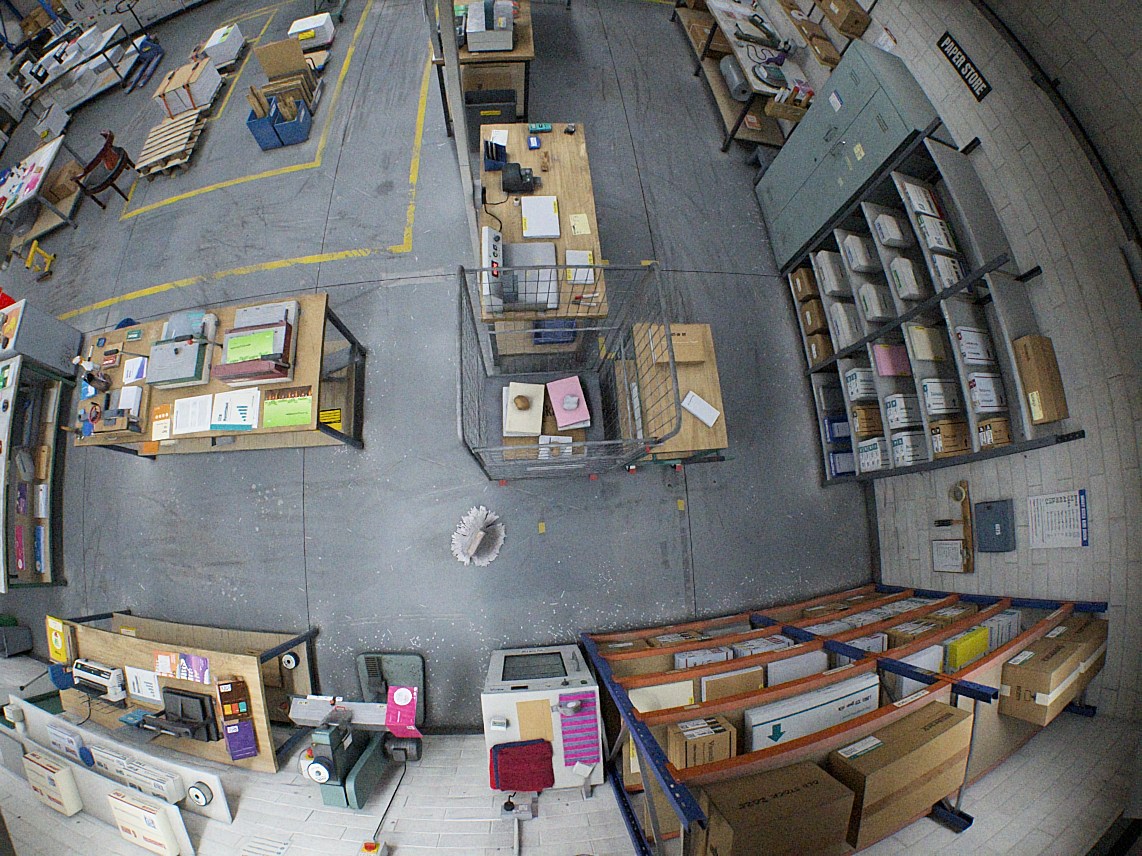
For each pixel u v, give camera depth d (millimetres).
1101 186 939
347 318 3214
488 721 1935
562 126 2690
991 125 1513
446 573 2930
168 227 3279
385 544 2935
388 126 3602
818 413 3240
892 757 926
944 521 2325
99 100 3658
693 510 3124
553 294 2396
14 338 2077
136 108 3607
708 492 3156
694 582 3029
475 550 2592
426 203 3448
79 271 3131
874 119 2068
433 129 3616
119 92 3685
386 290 3277
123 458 2859
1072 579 1330
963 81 1575
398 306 3258
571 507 3072
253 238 3299
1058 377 1378
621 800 1746
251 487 2926
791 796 909
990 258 1592
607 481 3122
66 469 2772
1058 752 914
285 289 3228
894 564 2873
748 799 940
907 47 1893
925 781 887
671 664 2364
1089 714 953
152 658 1846
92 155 3437
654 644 2629
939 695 1136
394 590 2881
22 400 2572
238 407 2189
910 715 1108
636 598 2983
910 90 1877
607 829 1561
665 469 3165
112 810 950
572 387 2925
